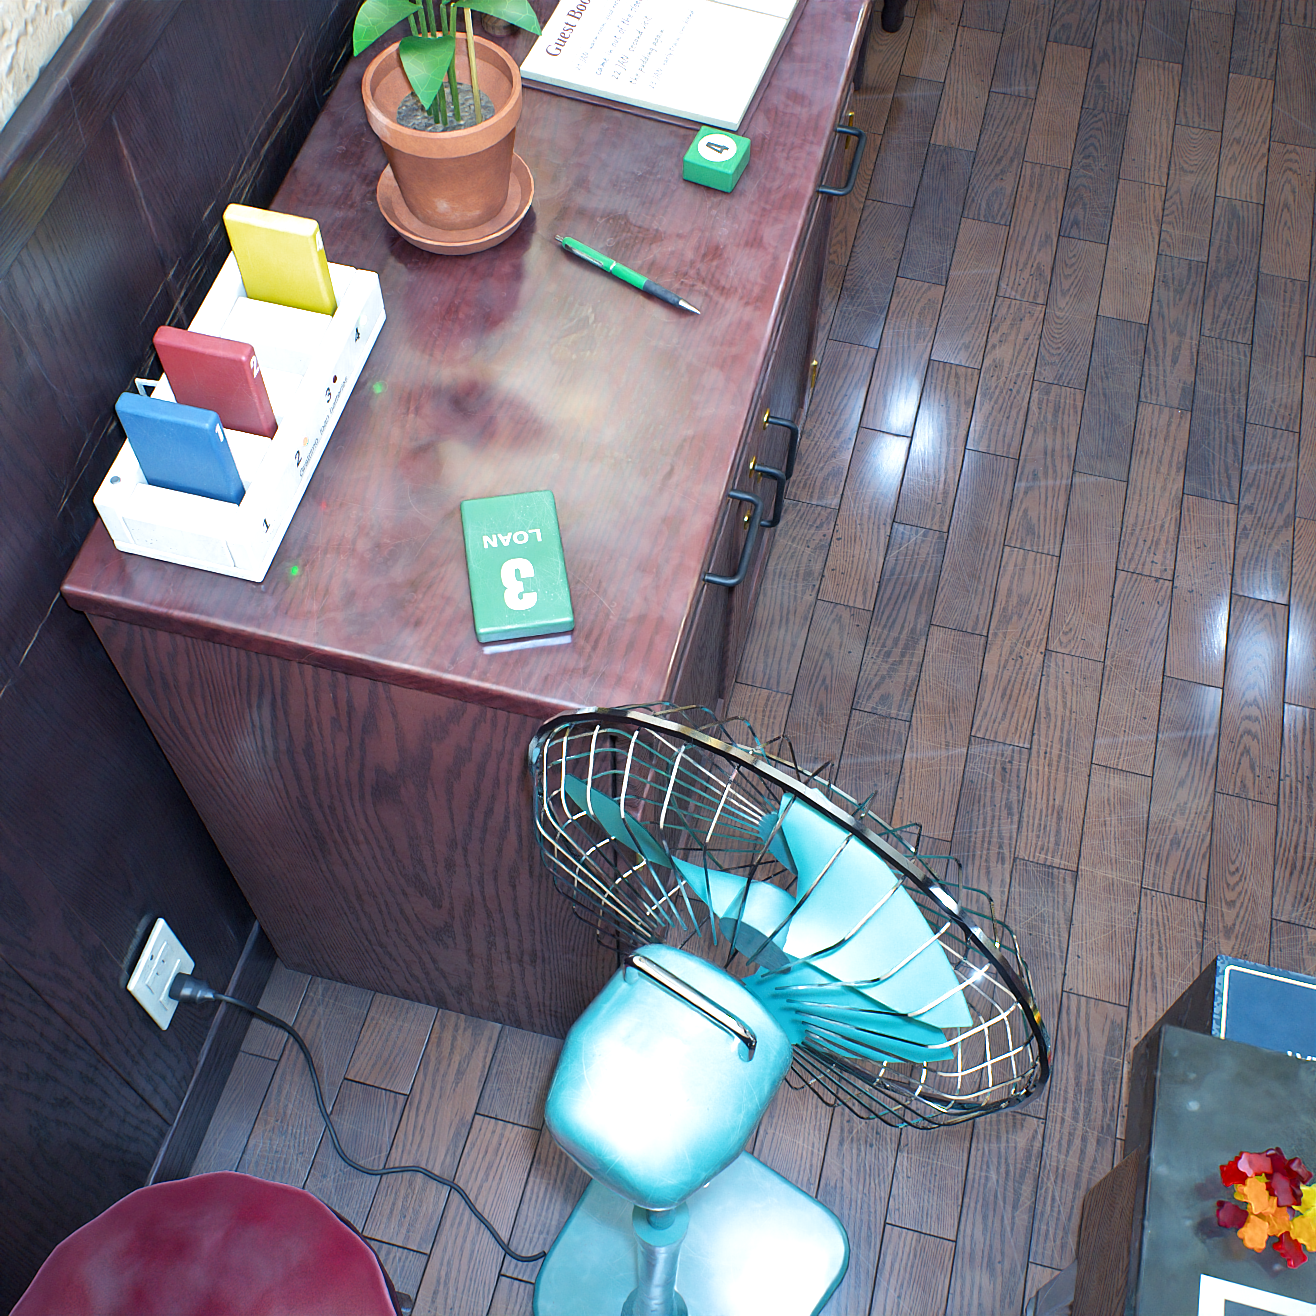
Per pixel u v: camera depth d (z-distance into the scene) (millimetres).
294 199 1290
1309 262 2383
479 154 1181
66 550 1129
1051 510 2133
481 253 1263
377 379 1192
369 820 1334
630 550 1114
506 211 1269
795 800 770
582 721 862
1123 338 2297
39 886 1196
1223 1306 1020
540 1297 1562
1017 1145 1692
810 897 822
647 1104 764
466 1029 1747
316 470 1147
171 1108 1574
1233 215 2433
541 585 1079
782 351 1528
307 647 1072
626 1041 777
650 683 1058
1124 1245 1199
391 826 1333
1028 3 2691
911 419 2212
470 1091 1711
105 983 1353
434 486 1141
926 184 2458
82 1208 1422
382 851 1389
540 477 1147
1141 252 2389
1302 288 2355
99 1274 1195
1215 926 1826
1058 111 2550
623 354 1210
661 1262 1205
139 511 1063
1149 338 2298
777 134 1341
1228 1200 1055
